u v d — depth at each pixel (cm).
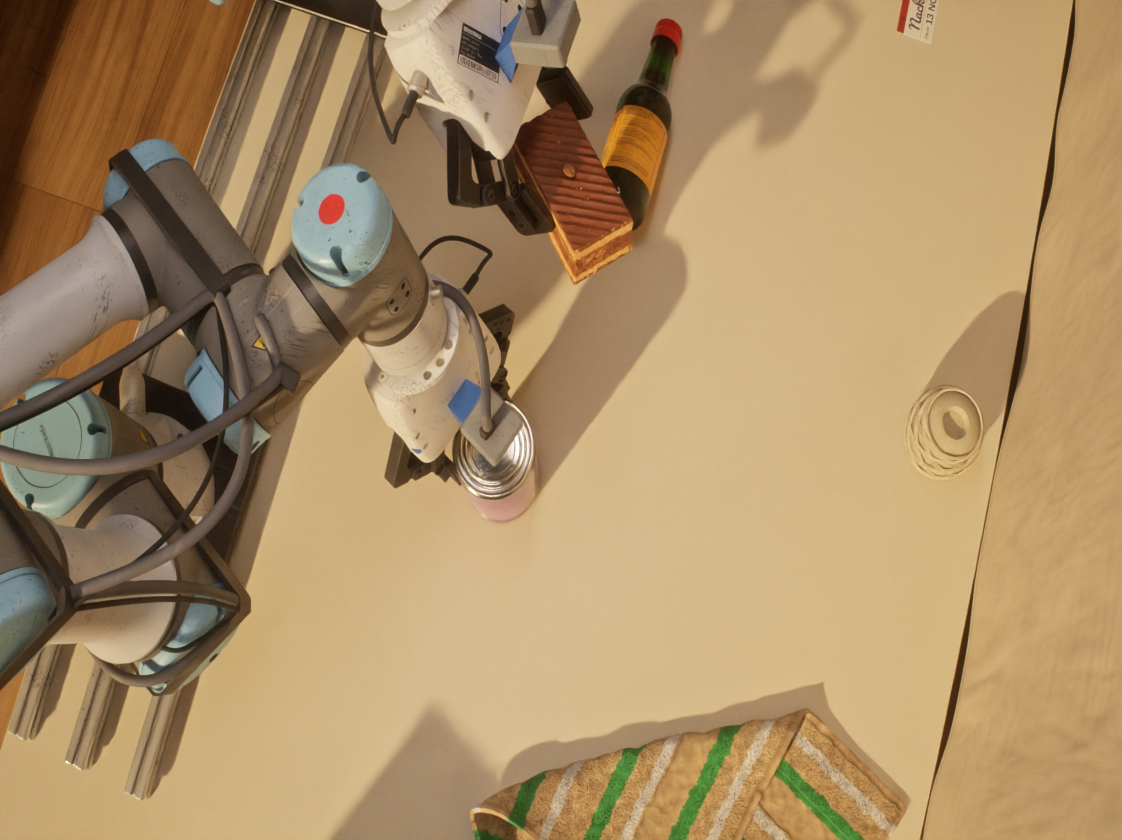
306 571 97.1
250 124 105.7
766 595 95.6
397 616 96.1
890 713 93.3
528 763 93.4
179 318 60.8
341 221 61.5
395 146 104.8
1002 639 85.8
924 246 101.4
